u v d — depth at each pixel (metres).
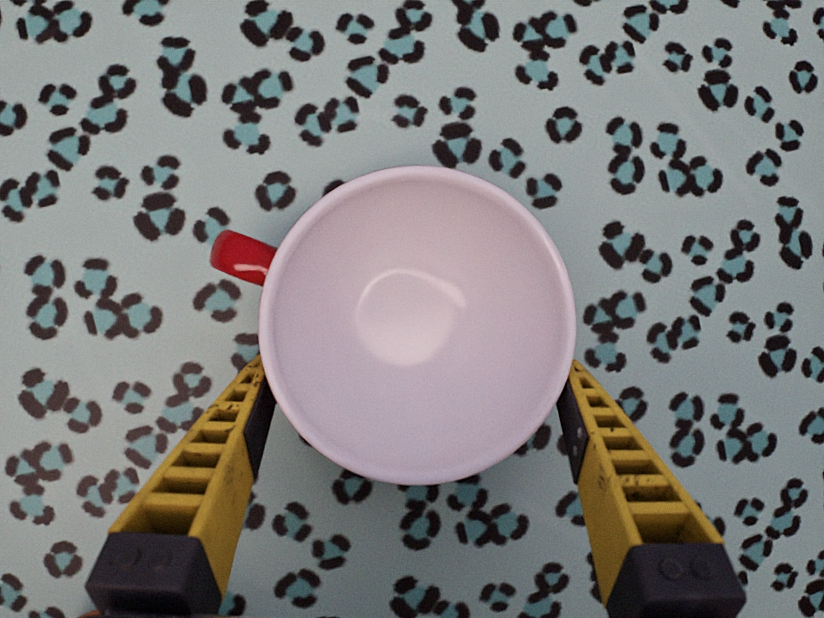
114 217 0.200
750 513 0.227
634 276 0.219
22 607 0.199
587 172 0.216
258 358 0.173
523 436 0.161
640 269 0.219
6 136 0.195
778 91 0.223
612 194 0.217
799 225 0.226
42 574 0.200
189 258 0.203
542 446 0.217
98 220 0.199
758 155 0.223
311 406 0.171
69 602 0.201
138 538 0.114
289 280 0.169
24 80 0.195
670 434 0.222
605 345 0.218
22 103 0.195
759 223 0.224
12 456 0.198
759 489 0.227
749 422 0.225
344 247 0.189
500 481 0.216
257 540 0.207
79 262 0.199
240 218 0.204
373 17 0.207
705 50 0.220
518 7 0.212
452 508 0.214
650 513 0.121
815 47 0.225
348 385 0.195
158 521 0.127
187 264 0.203
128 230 0.200
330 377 0.190
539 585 0.218
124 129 0.199
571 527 0.219
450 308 0.206
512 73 0.212
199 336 0.204
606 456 0.136
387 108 0.208
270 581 0.208
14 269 0.197
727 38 0.221
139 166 0.200
